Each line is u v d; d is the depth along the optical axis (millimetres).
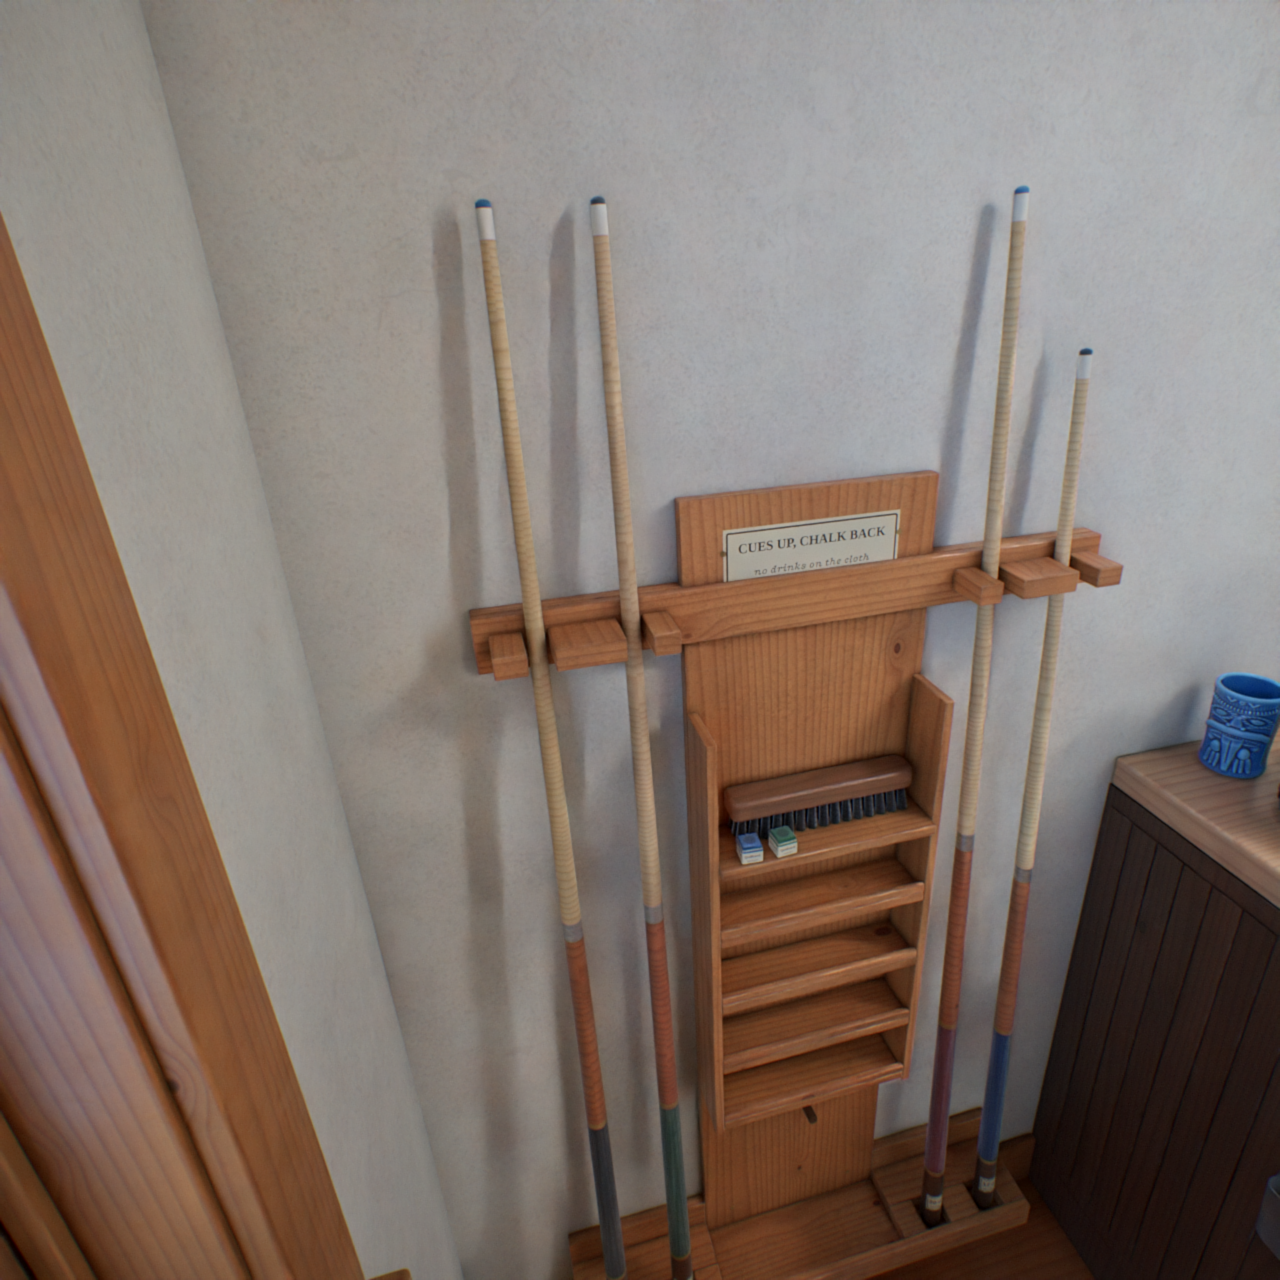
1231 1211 1038
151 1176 381
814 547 854
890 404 834
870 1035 1191
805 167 724
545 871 952
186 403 541
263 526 695
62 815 309
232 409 651
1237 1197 1025
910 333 810
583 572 820
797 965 1042
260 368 675
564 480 778
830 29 686
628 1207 1242
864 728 968
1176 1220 1137
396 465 733
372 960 884
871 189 746
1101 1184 1283
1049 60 742
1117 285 848
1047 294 832
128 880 327
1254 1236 1009
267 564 690
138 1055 353
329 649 783
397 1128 882
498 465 757
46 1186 368
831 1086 1108
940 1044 1142
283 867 607
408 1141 933
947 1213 1273
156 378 492
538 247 694
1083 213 808
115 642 343
